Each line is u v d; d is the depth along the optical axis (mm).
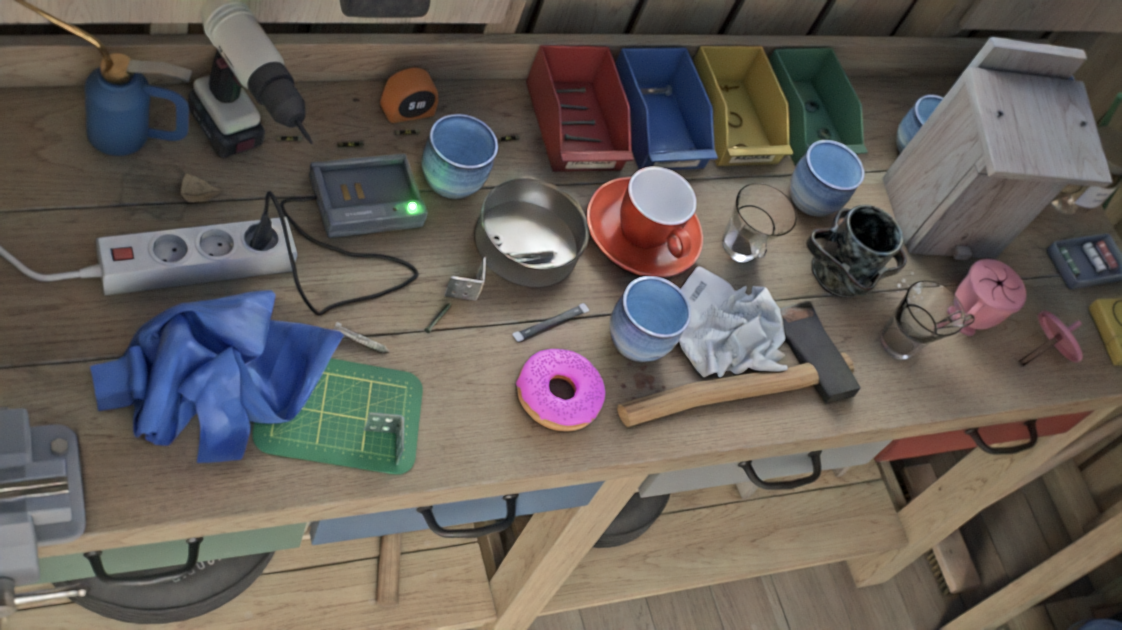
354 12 1495
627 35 1788
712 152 1756
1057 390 1762
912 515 2370
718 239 1728
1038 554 2736
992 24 1984
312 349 1410
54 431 1305
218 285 1469
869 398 1657
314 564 2034
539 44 1729
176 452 1347
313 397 1425
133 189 1504
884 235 1711
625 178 1702
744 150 1776
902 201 1832
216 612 1947
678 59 1818
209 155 1562
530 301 1584
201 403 1351
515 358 1533
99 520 1284
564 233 1654
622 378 1562
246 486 1350
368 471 1400
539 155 1716
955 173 1711
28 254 1419
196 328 1362
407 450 1424
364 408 1436
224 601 1921
